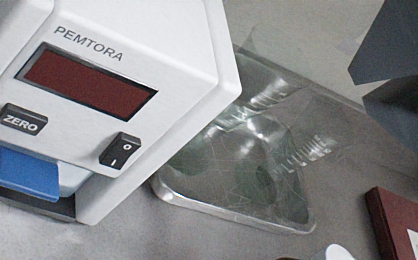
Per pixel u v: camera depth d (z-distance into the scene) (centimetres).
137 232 56.6
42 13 38.9
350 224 76.8
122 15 42.5
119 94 43.8
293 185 71.1
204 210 62.0
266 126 75.2
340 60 78.9
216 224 63.2
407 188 90.3
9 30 39.3
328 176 80.2
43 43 40.2
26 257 48.3
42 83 42.1
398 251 75.9
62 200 52.4
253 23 73.1
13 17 38.8
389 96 5.9
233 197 66.7
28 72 41.4
